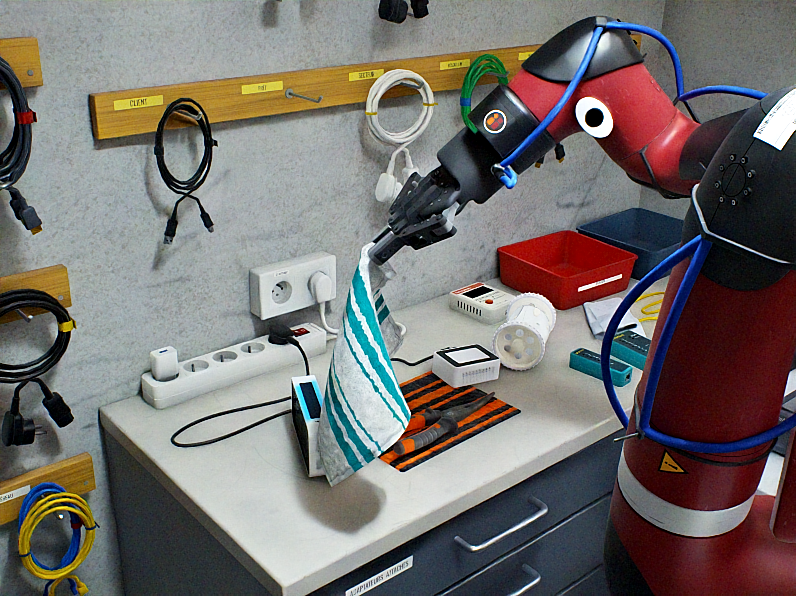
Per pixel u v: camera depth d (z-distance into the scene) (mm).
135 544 1416
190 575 1262
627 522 732
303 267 1512
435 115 1651
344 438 1038
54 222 1252
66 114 1215
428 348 1591
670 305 630
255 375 1478
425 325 1678
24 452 1333
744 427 626
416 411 1385
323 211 1553
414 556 1197
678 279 618
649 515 705
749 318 572
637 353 1532
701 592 732
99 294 1331
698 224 577
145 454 1274
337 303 1641
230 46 1341
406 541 1153
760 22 1831
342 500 1181
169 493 1247
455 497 1194
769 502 786
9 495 1314
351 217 1598
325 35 1443
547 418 1382
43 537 1399
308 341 1529
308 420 1210
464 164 947
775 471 1440
